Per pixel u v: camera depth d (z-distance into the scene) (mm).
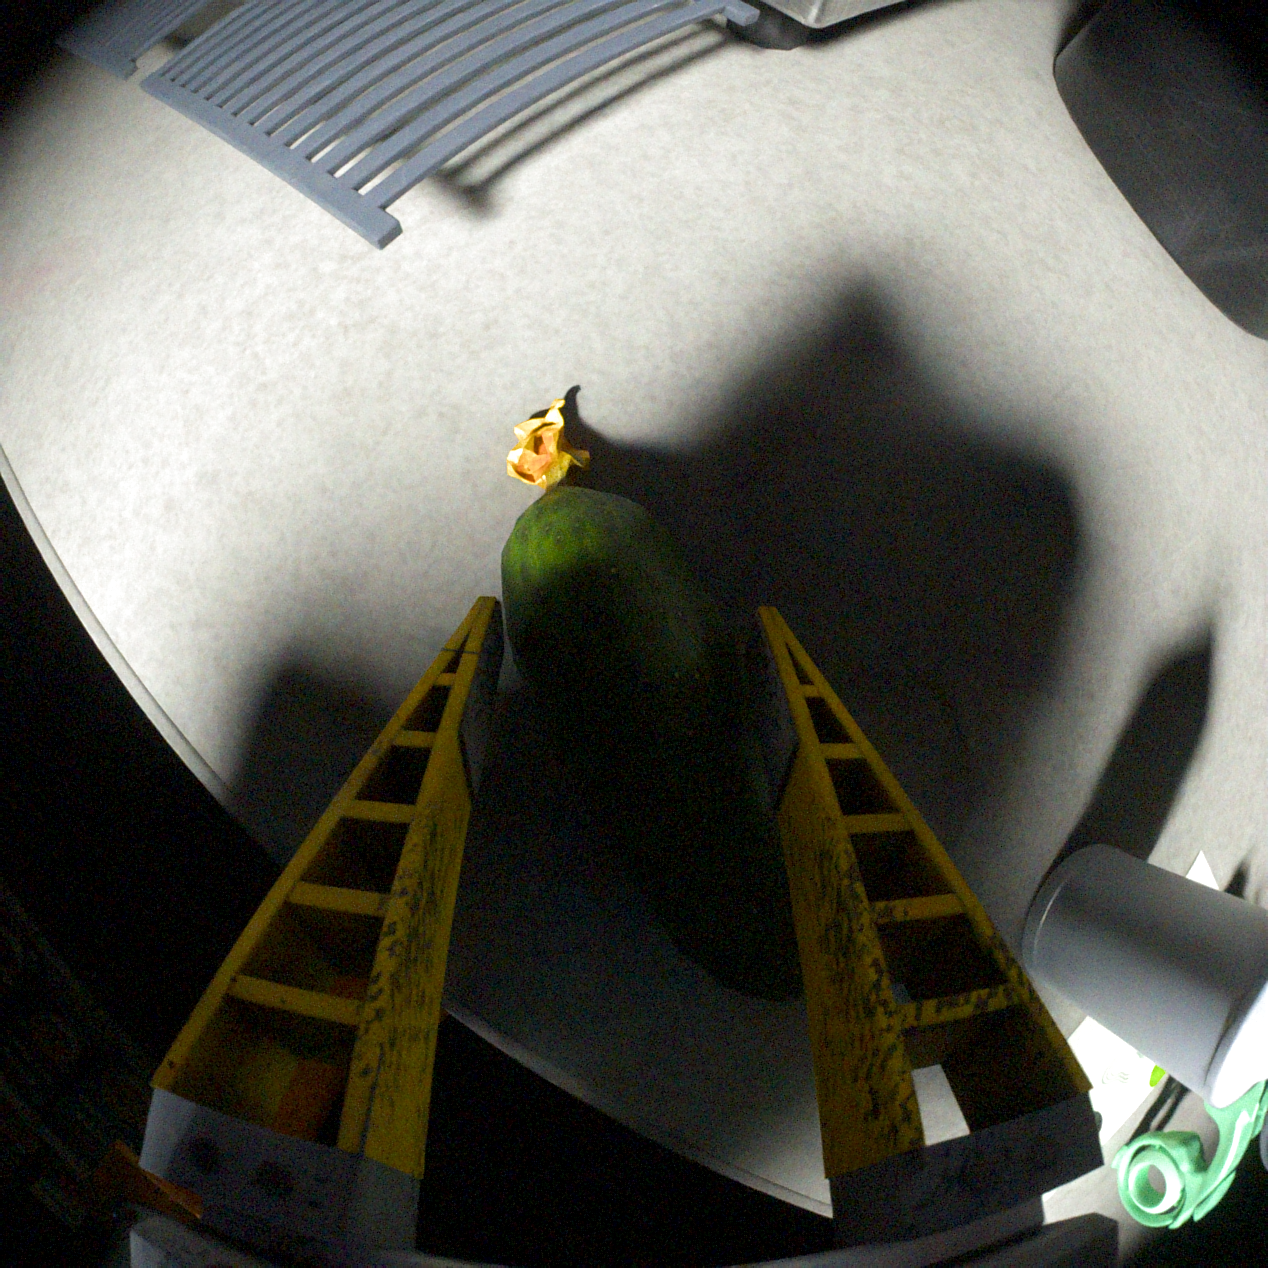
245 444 168
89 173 156
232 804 169
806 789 103
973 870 186
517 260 174
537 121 173
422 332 172
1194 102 110
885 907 79
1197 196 150
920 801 184
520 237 174
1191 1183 131
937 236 184
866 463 182
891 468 182
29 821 980
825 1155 70
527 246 174
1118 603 190
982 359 185
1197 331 196
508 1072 1069
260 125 117
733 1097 181
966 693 185
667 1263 1100
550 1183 1077
